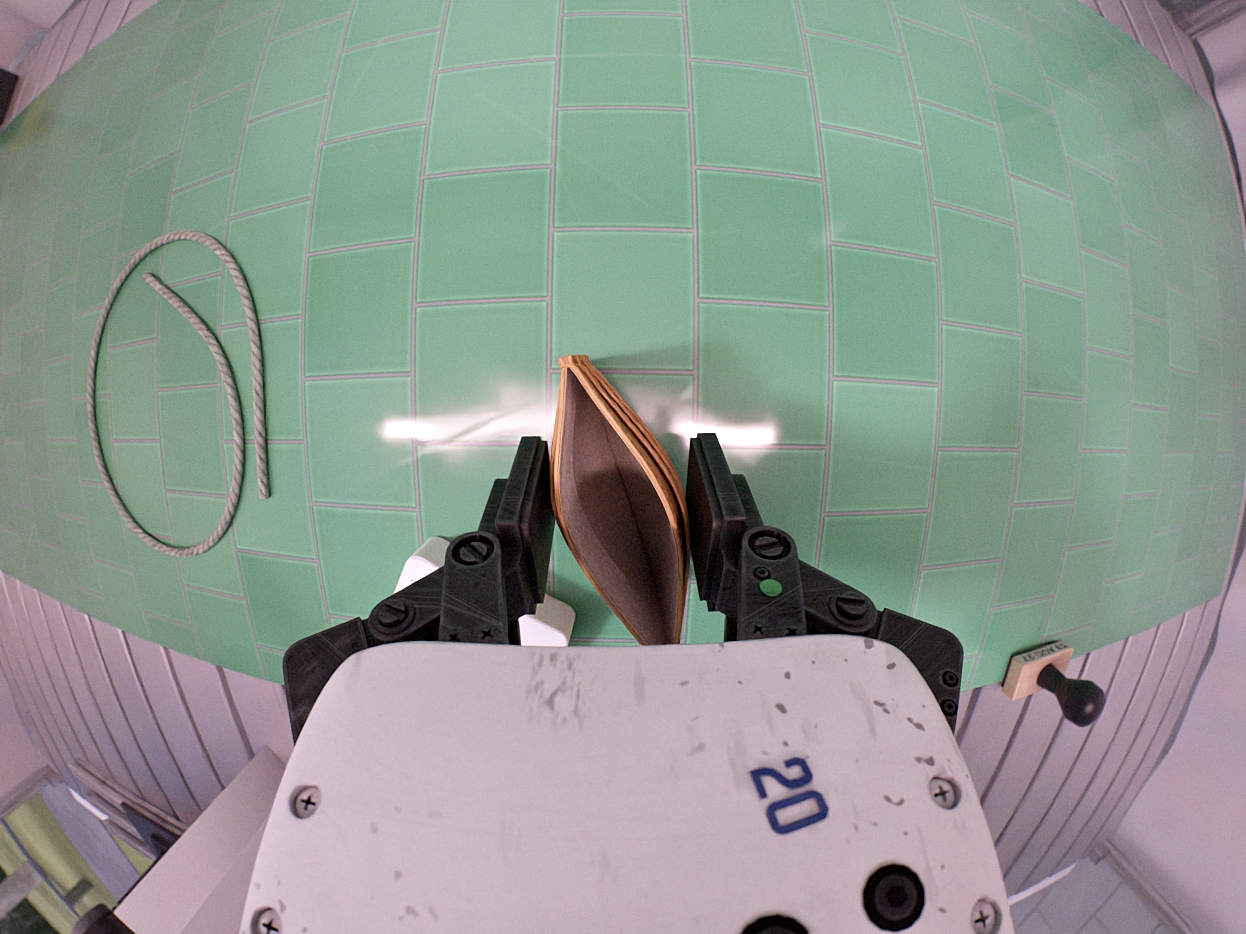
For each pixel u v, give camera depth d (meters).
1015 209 0.167
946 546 0.190
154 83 0.163
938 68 0.158
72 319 0.185
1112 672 0.201
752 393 0.183
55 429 0.196
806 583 0.090
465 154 0.173
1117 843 0.219
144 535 0.197
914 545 0.190
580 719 0.055
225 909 0.100
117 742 0.236
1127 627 0.195
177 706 0.220
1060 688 0.164
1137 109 0.146
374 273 0.181
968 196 0.168
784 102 0.166
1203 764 0.164
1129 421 0.178
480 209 0.176
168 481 0.196
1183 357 0.169
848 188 0.171
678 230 0.176
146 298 0.183
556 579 0.195
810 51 0.161
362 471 0.192
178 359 0.187
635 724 0.054
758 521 0.108
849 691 0.055
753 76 0.165
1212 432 0.174
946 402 0.181
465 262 0.179
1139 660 0.200
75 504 0.202
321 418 0.189
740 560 0.092
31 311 0.185
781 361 0.181
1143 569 0.189
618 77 0.167
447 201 0.176
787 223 0.174
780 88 0.165
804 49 0.161
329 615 0.202
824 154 0.169
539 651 0.066
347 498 0.193
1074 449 0.181
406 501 0.193
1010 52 0.152
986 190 0.167
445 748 0.050
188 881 0.113
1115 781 0.219
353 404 0.188
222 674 0.218
